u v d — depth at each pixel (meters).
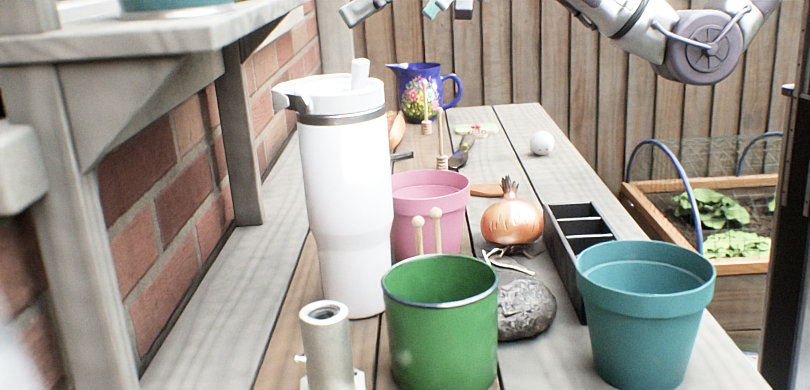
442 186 0.884
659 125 2.232
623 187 2.192
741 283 1.652
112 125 0.477
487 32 2.147
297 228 1.005
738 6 0.910
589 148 2.266
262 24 0.595
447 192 0.880
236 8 0.568
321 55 2.145
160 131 0.799
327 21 2.111
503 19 2.139
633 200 2.095
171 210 0.819
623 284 0.650
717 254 1.797
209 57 0.884
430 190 0.889
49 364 0.542
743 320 1.683
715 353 0.643
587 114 2.229
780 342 1.413
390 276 0.634
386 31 2.156
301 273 0.862
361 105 0.668
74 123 0.477
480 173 1.189
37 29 0.454
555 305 0.704
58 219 0.497
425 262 0.657
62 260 0.507
